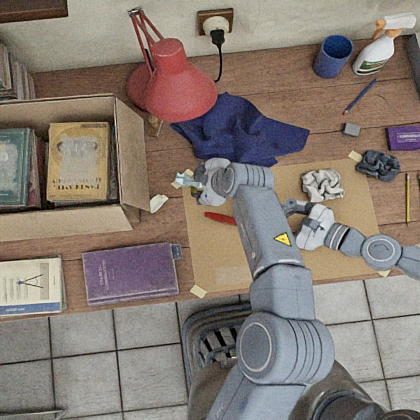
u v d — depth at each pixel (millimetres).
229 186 684
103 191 937
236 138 1125
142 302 1069
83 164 949
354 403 758
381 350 1840
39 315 1062
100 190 937
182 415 1785
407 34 1227
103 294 1037
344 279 1083
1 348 1836
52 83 1188
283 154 1132
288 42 1196
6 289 1044
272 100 1180
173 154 1148
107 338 1846
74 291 1074
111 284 1042
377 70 1181
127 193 896
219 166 810
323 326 538
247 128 1143
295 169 1139
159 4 975
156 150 1150
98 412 1786
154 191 1127
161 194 1125
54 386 1806
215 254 1093
